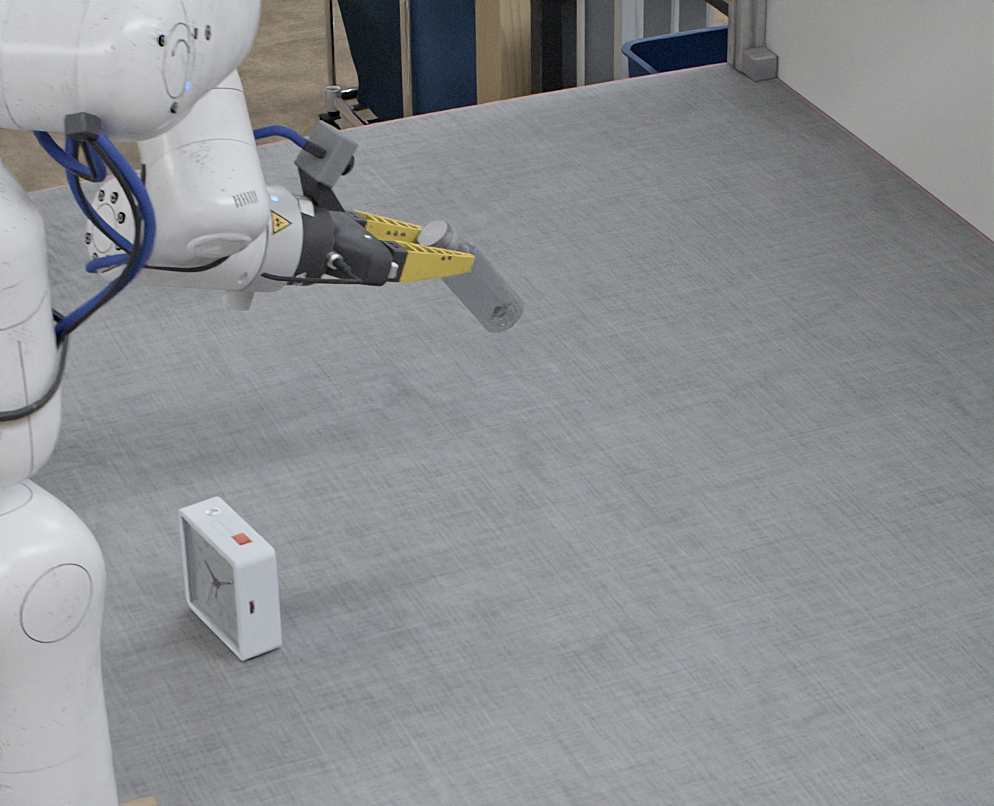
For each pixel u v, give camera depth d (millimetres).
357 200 2387
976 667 1767
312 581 1877
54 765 1448
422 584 1869
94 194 2421
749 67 2595
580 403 2071
